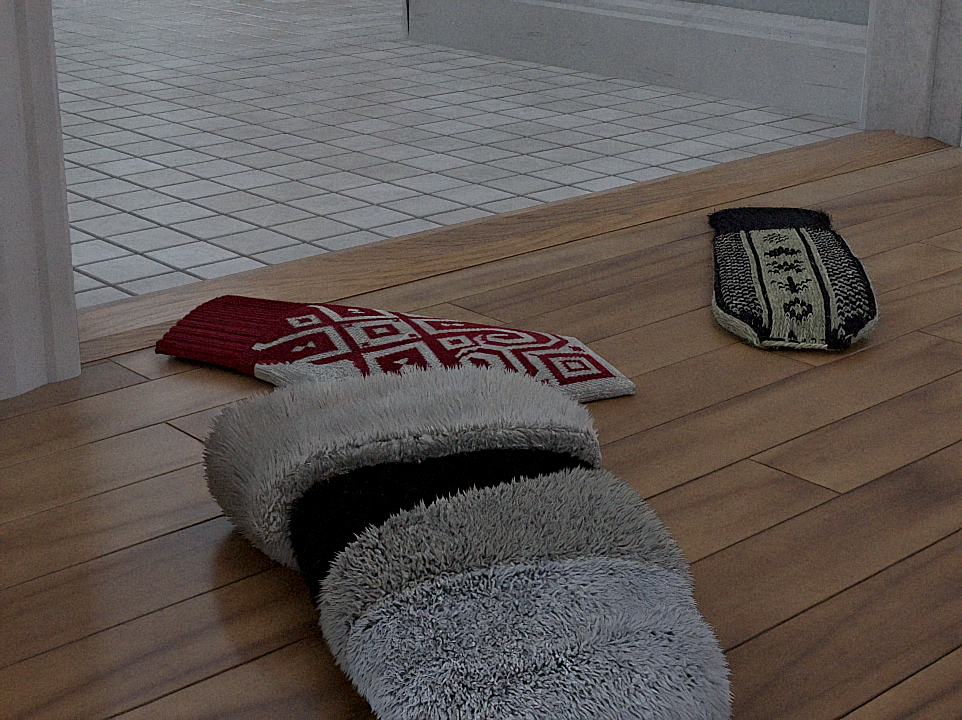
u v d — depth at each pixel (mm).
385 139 1493
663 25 1729
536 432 674
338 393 704
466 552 581
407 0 2043
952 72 1456
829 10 1585
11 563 688
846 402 870
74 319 892
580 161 1410
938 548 707
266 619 644
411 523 610
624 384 874
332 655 585
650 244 1160
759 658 618
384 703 540
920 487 767
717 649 549
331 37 2057
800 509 743
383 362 889
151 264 1107
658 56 1744
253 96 1681
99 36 2056
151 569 684
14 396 872
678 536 716
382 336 914
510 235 1162
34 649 621
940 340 967
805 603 659
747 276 1026
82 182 1328
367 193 1296
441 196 1289
